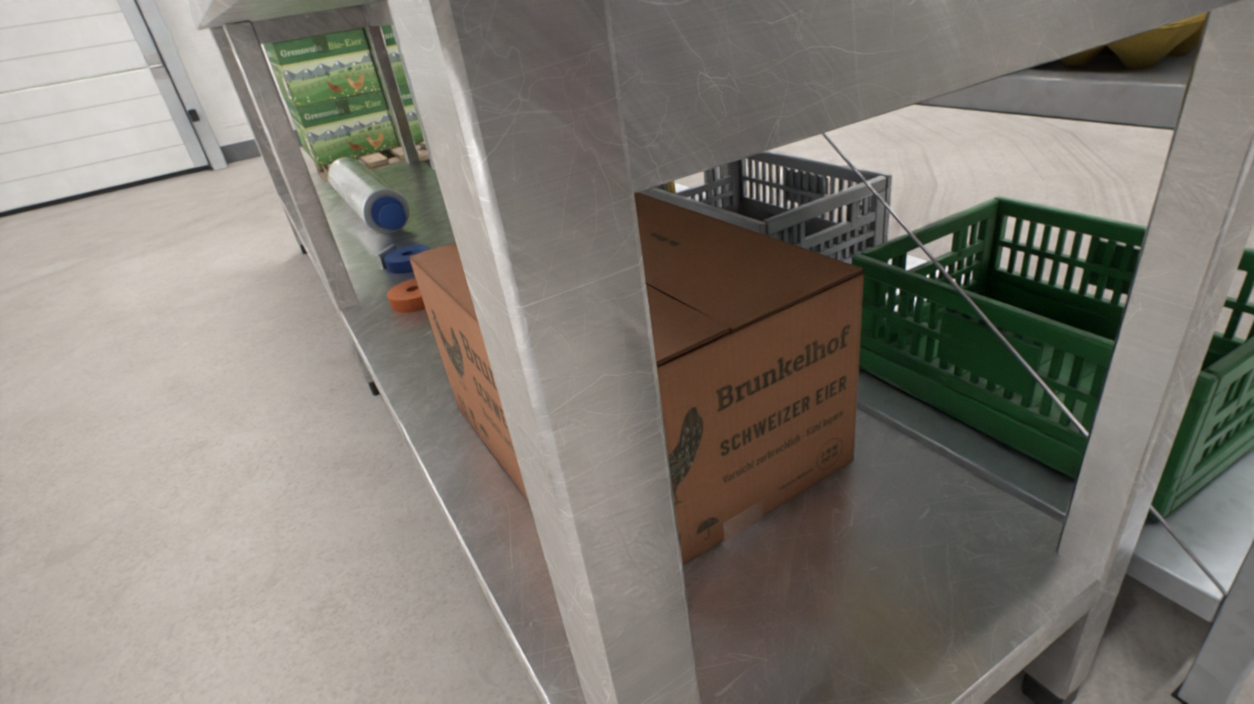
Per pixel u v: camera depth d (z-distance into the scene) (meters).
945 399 0.805
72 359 1.691
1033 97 0.544
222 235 2.513
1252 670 0.644
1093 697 0.643
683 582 0.241
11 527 1.115
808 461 0.638
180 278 2.137
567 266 0.164
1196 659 0.599
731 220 1.051
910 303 0.948
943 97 0.612
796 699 0.478
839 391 0.622
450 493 0.728
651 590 0.231
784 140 0.197
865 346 0.898
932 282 0.764
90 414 1.423
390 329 1.114
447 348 0.769
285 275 2.023
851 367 0.618
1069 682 0.596
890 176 1.113
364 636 0.823
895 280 0.807
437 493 0.732
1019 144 2.144
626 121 0.168
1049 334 0.658
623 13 0.157
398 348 1.049
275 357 1.540
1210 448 0.638
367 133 2.707
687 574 0.588
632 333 0.183
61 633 0.896
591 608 0.219
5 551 1.063
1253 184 0.370
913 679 0.479
